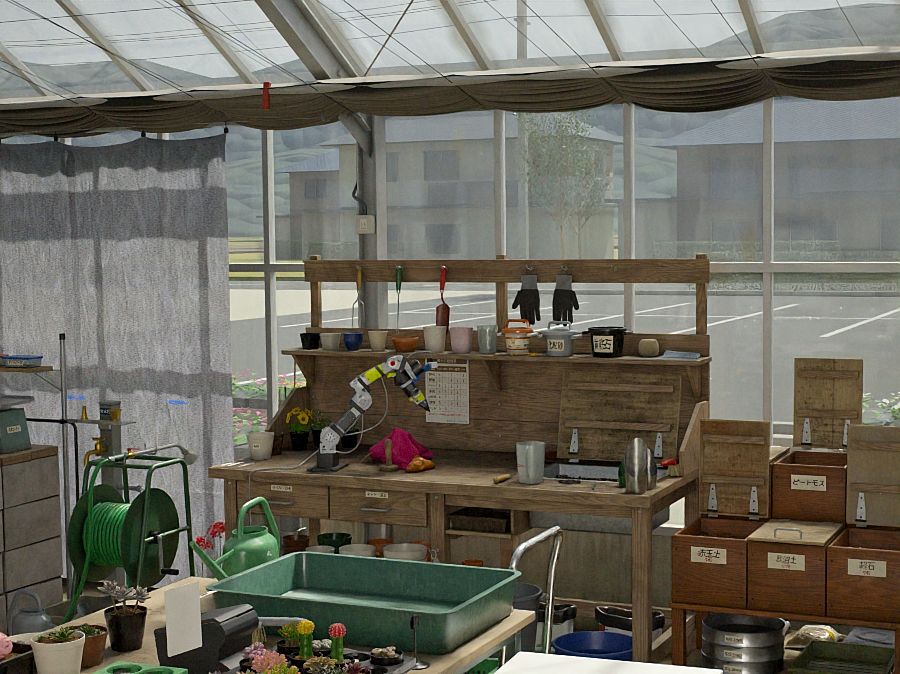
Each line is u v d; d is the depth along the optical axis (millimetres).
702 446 5828
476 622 3781
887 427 5538
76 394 7256
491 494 5733
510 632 3883
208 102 6585
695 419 6017
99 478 7241
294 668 3136
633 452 5588
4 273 7375
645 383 6152
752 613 5401
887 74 5467
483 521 5857
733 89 5742
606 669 3799
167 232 6966
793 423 6061
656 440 6089
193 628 3363
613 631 6178
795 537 5369
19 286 7332
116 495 6542
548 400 6488
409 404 6768
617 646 5975
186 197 6899
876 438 5555
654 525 5848
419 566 4142
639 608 5588
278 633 3810
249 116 6671
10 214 7324
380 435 6839
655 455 6079
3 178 7331
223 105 6582
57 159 7209
